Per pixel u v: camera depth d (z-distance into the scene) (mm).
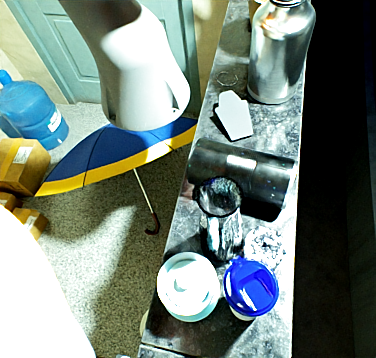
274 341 521
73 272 1556
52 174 1319
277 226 619
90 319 1435
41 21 1663
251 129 733
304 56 688
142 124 767
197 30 1459
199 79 1712
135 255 1562
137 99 721
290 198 646
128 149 1191
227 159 595
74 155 1320
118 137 1260
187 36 1501
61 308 211
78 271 1555
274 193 573
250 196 600
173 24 1494
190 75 1734
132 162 1146
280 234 578
